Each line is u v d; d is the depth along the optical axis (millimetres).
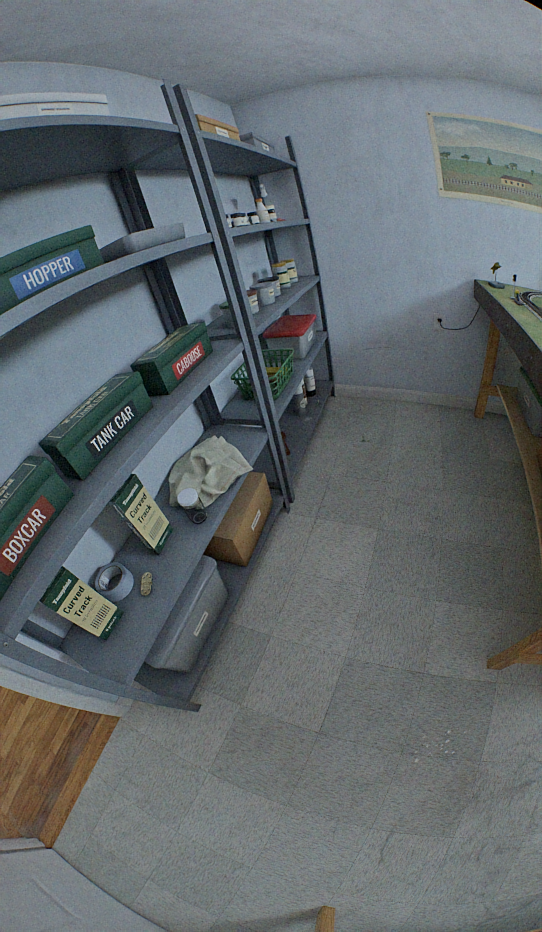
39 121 172
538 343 603
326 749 791
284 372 1341
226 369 1383
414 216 1086
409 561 1214
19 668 606
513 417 1257
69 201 503
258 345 1010
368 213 1177
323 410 2095
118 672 650
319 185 1138
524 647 607
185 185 839
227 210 1112
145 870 474
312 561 1336
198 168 533
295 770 757
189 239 602
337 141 892
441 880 287
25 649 393
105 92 346
